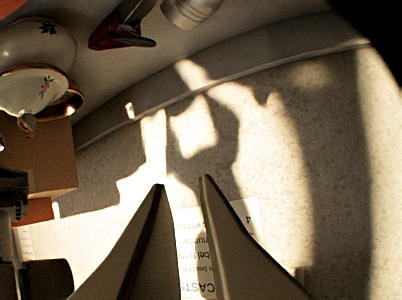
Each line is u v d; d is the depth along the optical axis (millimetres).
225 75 295
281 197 297
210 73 309
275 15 209
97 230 563
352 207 231
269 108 285
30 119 199
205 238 383
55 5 167
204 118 352
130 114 419
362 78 184
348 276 240
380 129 186
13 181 229
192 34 266
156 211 52
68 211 638
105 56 295
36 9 163
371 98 184
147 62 333
